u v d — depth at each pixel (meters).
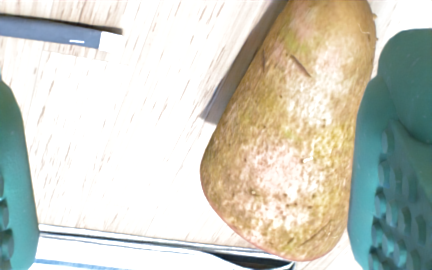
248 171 0.359
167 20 0.360
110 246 0.518
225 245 0.536
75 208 0.494
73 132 0.429
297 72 0.323
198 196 0.484
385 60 0.094
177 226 0.514
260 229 0.372
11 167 0.095
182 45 0.374
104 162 0.453
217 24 0.363
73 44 0.363
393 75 0.091
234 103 0.361
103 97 0.405
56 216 0.502
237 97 0.360
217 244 0.535
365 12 0.315
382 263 0.095
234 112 0.359
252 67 0.352
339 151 0.347
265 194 0.362
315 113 0.331
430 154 0.086
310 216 0.366
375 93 0.094
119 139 0.435
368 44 0.318
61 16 0.357
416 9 0.356
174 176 0.466
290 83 0.327
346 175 0.360
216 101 0.409
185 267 0.543
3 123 0.093
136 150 0.444
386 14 0.359
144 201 0.488
